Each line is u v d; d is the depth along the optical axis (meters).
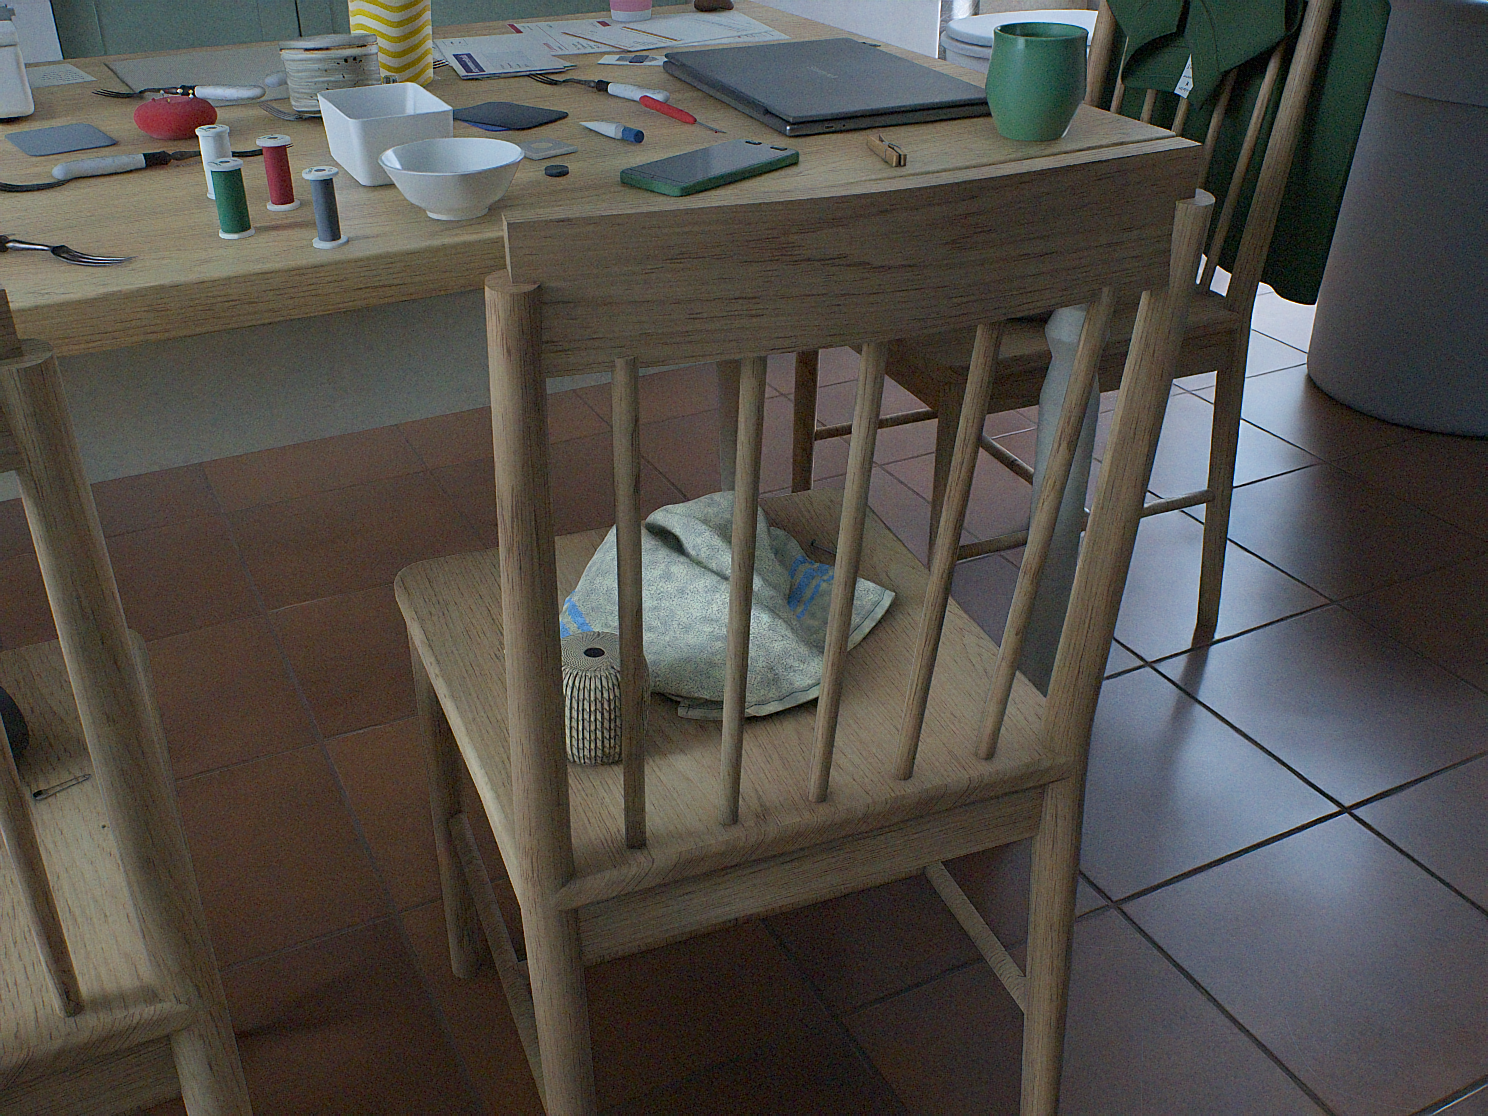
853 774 0.988
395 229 1.077
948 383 1.635
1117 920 1.505
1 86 1.349
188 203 1.139
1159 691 1.861
